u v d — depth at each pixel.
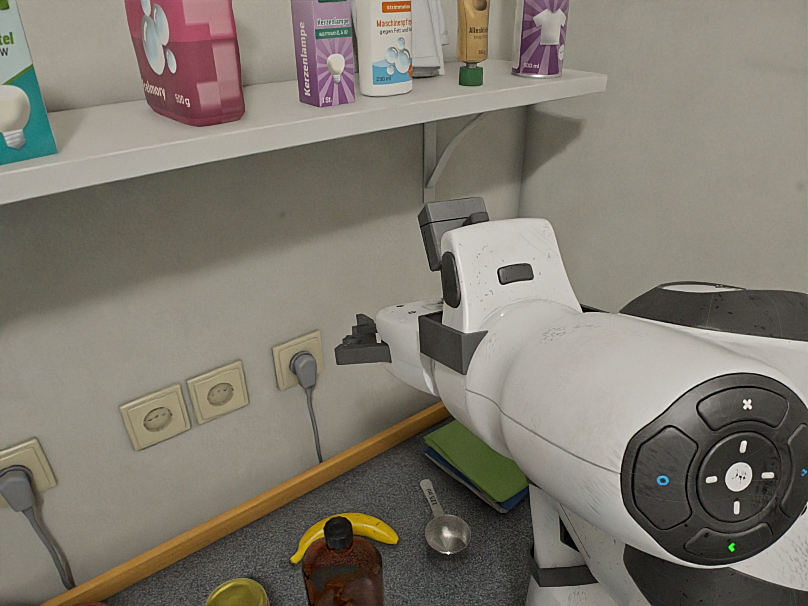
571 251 0.986
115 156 0.408
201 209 0.688
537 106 0.947
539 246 0.316
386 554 0.821
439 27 0.693
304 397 0.917
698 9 0.692
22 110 0.381
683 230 0.805
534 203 1.021
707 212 0.767
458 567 0.801
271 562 0.810
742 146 0.703
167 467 0.807
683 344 0.199
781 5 0.617
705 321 0.233
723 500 0.180
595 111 0.860
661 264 0.851
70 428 0.694
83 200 0.603
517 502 0.879
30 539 0.718
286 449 0.939
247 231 0.738
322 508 0.896
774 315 0.236
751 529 0.183
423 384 0.363
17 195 0.379
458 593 0.766
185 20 0.425
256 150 0.473
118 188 0.620
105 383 0.700
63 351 0.652
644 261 0.873
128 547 0.820
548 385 0.221
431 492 0.869
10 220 0.567
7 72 0.367
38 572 0.744
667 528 0.181
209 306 0.748
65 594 0.725
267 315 0.810
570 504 0.215
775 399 0.179
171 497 0.833
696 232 0.789
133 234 0.650
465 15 0.595
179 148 0.434
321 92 0.528
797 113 0.640
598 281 0.958
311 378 0.863
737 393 0.177
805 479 0.184
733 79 0.686
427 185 0.886
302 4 0.501
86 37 0.544
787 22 0.618
